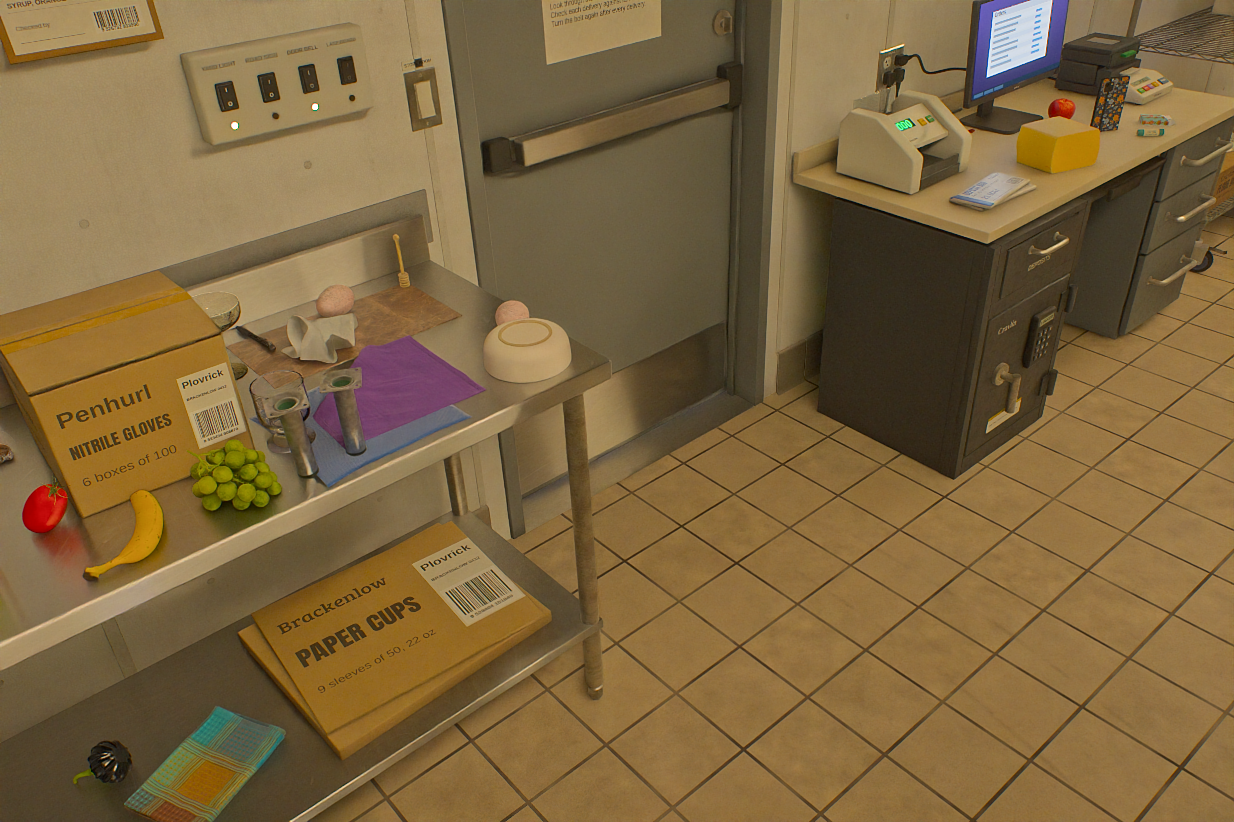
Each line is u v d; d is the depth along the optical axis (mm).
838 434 3099
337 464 1543
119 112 1695
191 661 2087
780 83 2741
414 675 1979
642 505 2842
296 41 1794
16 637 1265
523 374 1716
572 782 2088
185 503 1478
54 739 1936
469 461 2530
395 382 1736
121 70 1673
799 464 2977
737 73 2705
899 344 2844
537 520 2800
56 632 1295
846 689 2265
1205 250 3850
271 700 1991
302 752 1884
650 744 2159
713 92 2640
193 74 1705
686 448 3067
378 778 2115
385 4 1922
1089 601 2469
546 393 1705
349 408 1513
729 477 2937
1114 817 1983
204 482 1408
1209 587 2496
